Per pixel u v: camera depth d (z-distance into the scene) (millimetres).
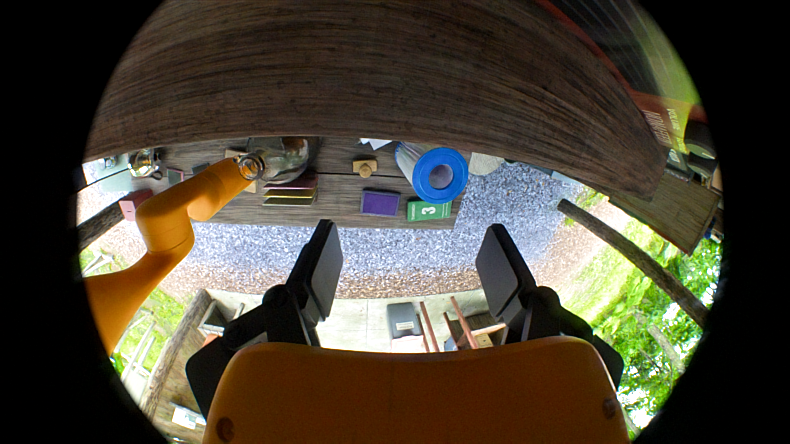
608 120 72
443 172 407
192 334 1236
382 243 1681
